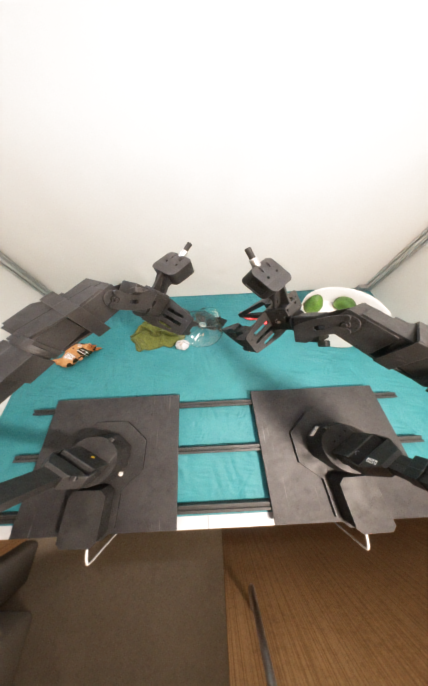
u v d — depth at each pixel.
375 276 0.789
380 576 0.472
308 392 0.587
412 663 0.305
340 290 0.752
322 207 0.524
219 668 0.807
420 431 0.544
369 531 0.381
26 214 0.505
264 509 0.445
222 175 0.445
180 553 0.993
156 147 0.395
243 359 0.682
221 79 0.320
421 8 0.271
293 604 0.409
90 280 0.222
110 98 0.333
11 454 0.536
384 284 0.784
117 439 0.486
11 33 0.274
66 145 0.385
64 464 0.359
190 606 0.898
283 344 0.713
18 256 0.626
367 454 0.382
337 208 0.529
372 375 0.639
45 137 0.373
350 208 0.530
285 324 0.275
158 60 0.300
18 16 0.263
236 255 0.664
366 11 0.271
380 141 0.402
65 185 0.449
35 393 0.631
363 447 0.388
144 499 0.456
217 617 0.879
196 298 0.855
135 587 0.934
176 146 0.395
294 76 0.320
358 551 0.561
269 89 0.332
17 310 0.672
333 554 0.552
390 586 0.443
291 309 0.257
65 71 0.305
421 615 0.377
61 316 0.187
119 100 0.335
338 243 0.637
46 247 0.600
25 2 0.255
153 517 0.438
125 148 0.394
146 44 0.287
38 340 0.184
